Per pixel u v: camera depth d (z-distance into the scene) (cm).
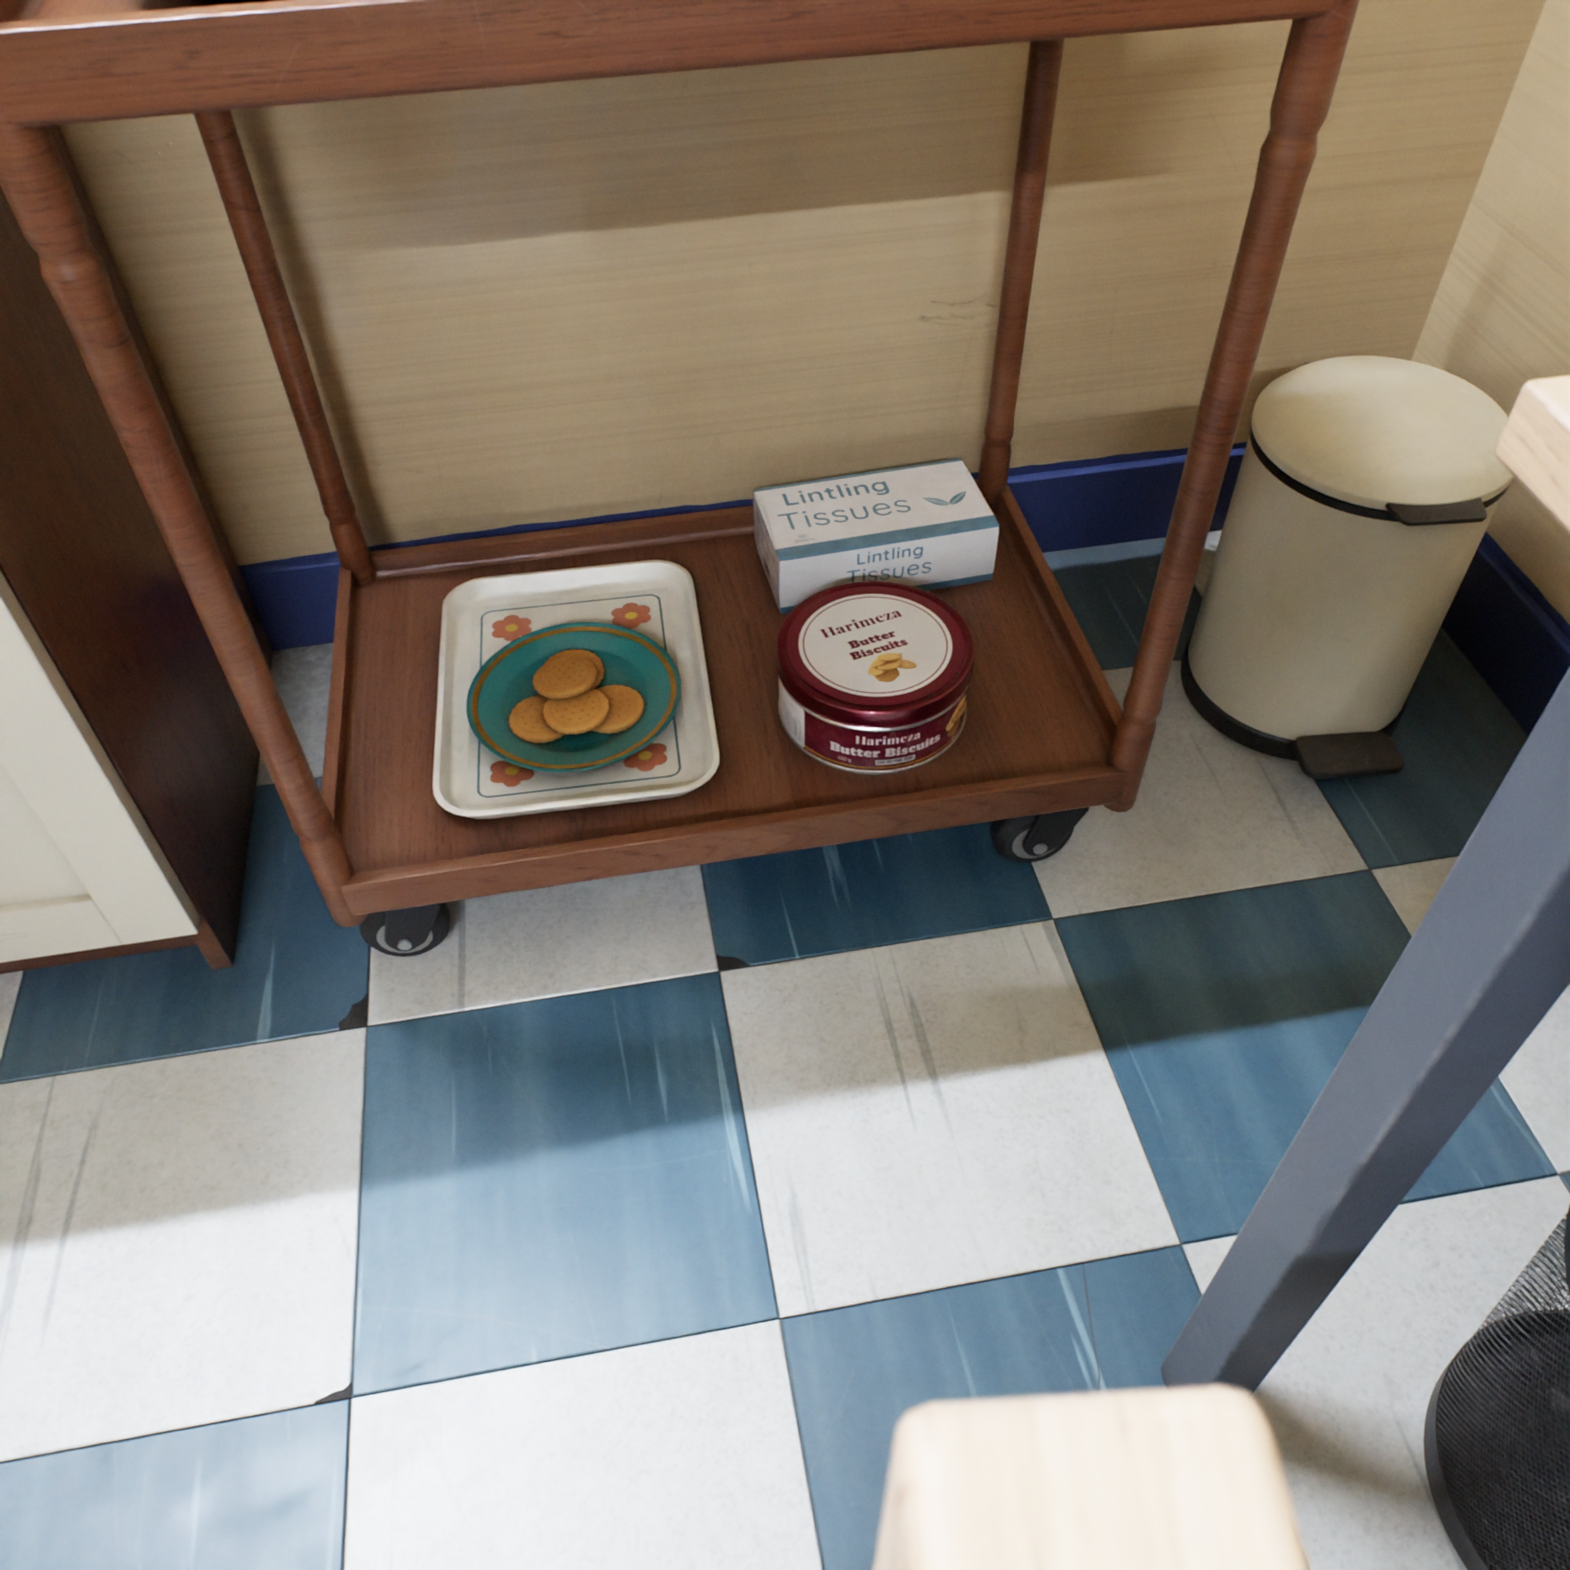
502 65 61.0
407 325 119.3
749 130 111.9
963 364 132.2
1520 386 125.5
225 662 83.7
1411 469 105.2
